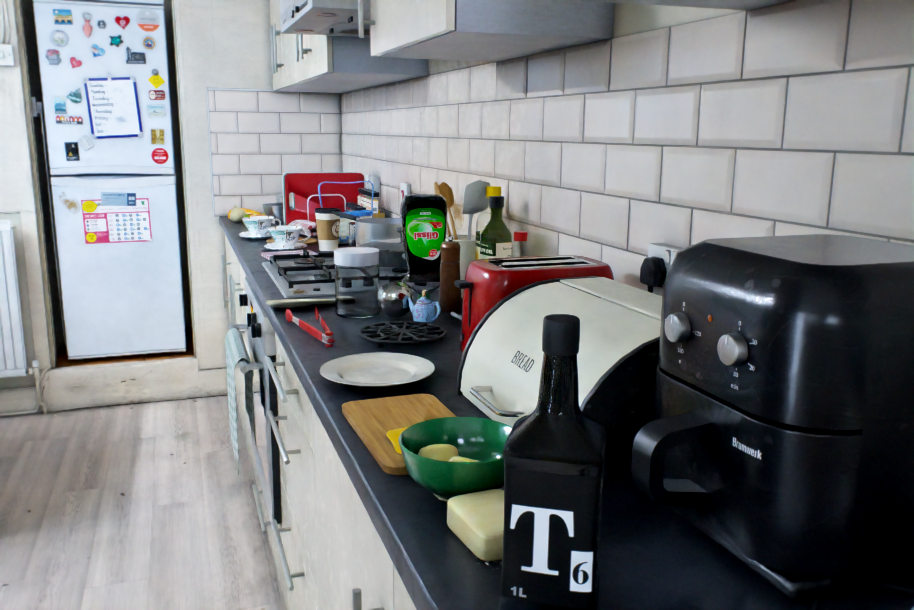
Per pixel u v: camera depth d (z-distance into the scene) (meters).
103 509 2.927
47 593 2.403
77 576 2.493
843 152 1.055
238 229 3.508
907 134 0.959
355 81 3.078
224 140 3.943
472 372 1.291
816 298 0.712
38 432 3.659
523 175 2.014
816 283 0.715
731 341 0.763
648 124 1.469
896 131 0.974
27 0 3.940
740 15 1.222
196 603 2.354
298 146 4.059
